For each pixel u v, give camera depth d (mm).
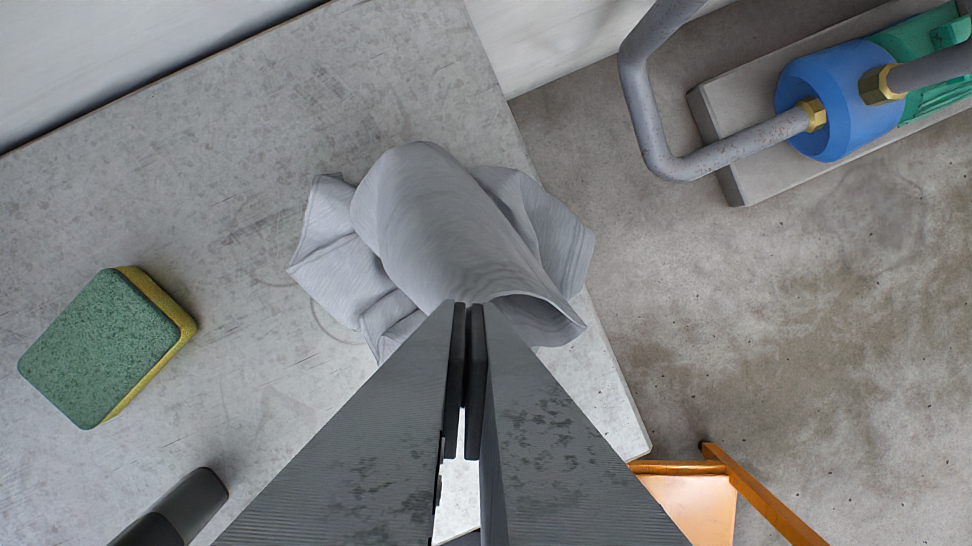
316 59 384
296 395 407
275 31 381
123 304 364
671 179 871
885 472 1206
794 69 896
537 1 603
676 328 1154
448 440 75
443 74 389
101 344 366
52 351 365
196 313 398
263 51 382
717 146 867
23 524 408
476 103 392
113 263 392
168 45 368
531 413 56
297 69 384
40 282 391
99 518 410
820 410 1185
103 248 391
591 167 1114
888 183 1142
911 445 1202
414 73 388
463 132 393
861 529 1217
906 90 769
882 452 1201
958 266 1166
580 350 412
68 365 366
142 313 365
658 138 836
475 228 195
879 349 1177
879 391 1187
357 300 383
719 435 1181
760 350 1166
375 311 387
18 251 388
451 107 391
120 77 379
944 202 1151
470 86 390
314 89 386
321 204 372
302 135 389
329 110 388
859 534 1218
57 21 293
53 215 387
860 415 1190
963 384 1194
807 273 1154
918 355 1182
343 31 383
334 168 392
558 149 1108
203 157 388
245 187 391
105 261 392
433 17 385
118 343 366
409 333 373
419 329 82
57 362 366
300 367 405
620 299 1143
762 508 913
